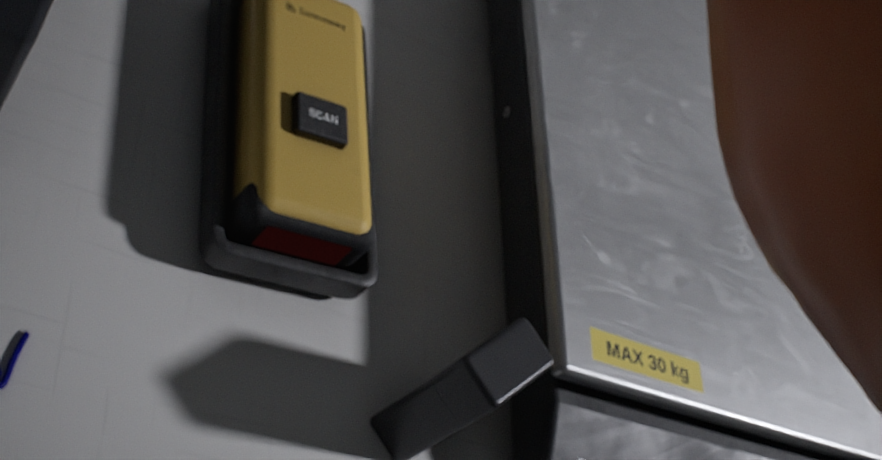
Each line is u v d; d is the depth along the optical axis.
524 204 0.477
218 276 0.404
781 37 0.055
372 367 0.424
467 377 0.370
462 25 0.554
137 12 0.439
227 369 0.388
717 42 0.064
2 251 0.359
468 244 0.484
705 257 0.497
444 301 0.461
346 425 0.405
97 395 0.355
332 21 0.448
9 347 0.345
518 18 0.529
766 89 0.057
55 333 0.356
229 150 0.423
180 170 0.415
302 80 0.423
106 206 0.390
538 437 0.422
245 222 0.390
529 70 0.496
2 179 0.370
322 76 0.430
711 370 0.463
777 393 0.482
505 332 0.385
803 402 0.491
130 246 0.388
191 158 0.421
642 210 0.486
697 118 0.548
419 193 0.482
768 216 0.061
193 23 0.453
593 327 0.433
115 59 0.422
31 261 0.363
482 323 0.467
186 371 0.378
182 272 0.395
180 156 0.418
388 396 0.422
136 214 0.395
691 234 0.499
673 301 0.469
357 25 0.457
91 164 0.394
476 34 0.557
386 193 0.471
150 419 0.362
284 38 0.428
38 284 0.361
